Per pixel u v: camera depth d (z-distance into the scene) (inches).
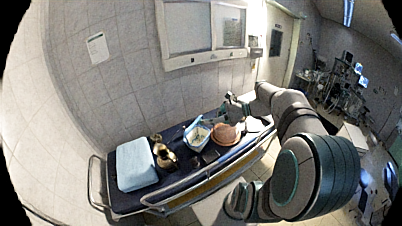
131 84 31.01
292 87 106.09
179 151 34.21
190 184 26.48
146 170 25.41
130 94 32.26
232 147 34.66
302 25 62.09
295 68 88.64
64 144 14.90
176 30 27.25
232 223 15.57
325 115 87.84
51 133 10.73
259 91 14.76
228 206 15.65
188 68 38.79
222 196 20.27
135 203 20.66
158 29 24.57
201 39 32.47
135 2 18.58
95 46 18.96
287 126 5.83
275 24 55.47
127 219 25.54
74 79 18.72
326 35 91.23
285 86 97.97
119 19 19.10
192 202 38.94
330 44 92.40
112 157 30.79
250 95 50.40
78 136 22.68
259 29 44.46
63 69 14.84
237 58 47.51
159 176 27.52
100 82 24.72
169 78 37.07
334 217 20.16
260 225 34.07
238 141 36.25
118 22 19.44
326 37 92.93
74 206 8.69
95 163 27.10
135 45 25.80
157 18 22.49
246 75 56.26
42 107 8.46
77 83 19.88
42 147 6.59
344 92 66.51
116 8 16.70
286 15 55.66
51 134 10.65
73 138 19.75
